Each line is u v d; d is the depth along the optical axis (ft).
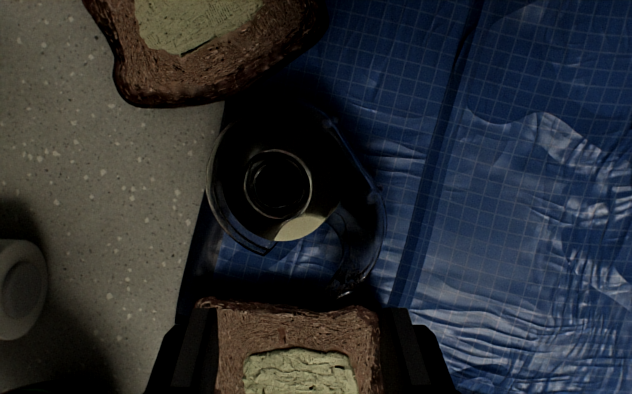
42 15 0.991
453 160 0.944
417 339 0.546
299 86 0.951
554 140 0.917
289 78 0.950
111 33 0.936
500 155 0.933
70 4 0.981
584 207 0.932
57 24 0.991
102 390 1.123
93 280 1.078
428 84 0.926
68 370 1.124
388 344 0.549
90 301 1.088
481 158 0.938
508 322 0.986
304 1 0.871
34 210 1.066
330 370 0.973
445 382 0.491
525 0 0.883
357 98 0.945
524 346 0.990
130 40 0.933
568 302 0.965
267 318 0.984
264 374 0.996
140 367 1.101
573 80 0.896
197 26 0.902
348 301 0.958
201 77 0.925
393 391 0.520
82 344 1.108
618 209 0.925
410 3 0.905
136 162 1.021
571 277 0.956
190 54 0.921
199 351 0.503
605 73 0.888
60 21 0.989
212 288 1.010
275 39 0.892
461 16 0.899
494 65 0.907
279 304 0.973
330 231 0.995
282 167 0.982
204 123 0.991
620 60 0.882
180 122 0.996
